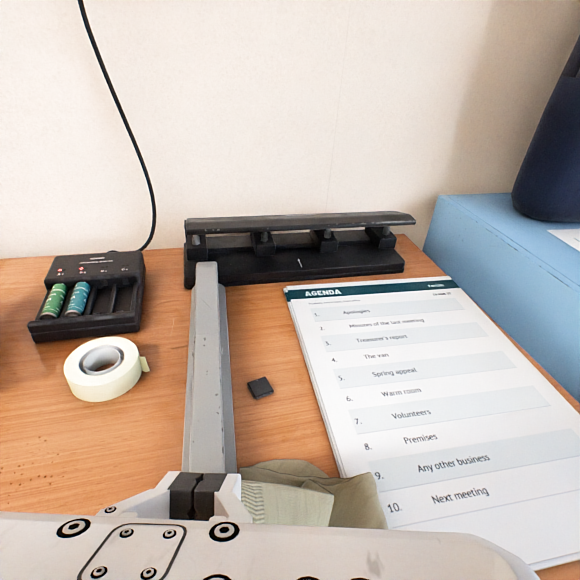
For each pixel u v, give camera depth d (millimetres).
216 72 419
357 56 446
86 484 249
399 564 94
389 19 432
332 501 220
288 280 455
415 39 451
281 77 438
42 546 99
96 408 296
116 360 329
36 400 298
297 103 459
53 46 372
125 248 509
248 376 332
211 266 397
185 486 147
